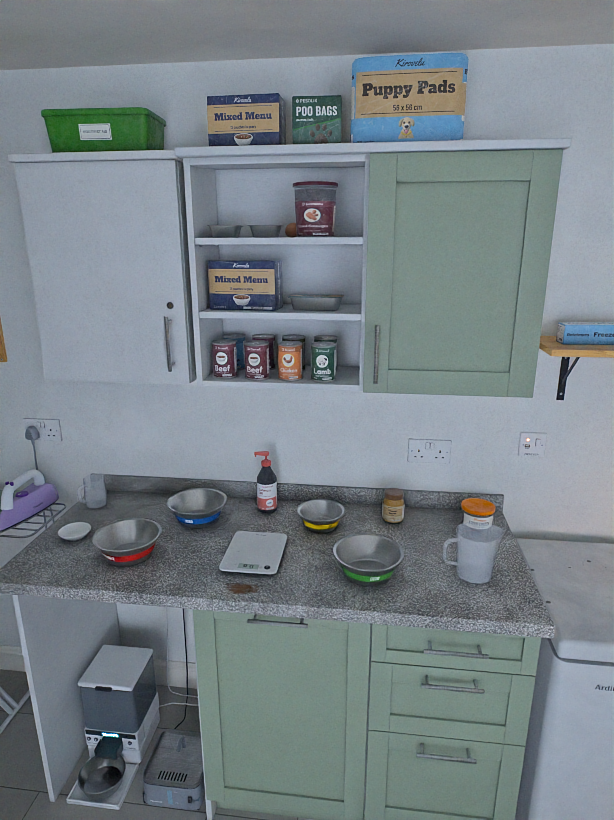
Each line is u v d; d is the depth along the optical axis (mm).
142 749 1997
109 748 1954
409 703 1546
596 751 1475
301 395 1916
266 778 1695
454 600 1453
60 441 2090
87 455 2093
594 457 1850
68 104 1735
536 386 1806
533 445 1855
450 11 1296
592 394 1791
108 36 1448
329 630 1509
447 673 1492
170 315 1634
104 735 1960
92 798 1852
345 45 1520
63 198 1574
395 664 1505
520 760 1545
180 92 1684
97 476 2091
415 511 1931
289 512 1927
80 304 1659
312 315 1565
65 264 1629
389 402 1884
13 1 1236
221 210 1753
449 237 1444
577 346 1576
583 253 1673
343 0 1236
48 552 1682
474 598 1461
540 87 1562
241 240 1529
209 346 1719
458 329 1510
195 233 1550
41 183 1569
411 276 1485
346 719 1580
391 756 1609
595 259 1673
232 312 1592
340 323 1809
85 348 1699
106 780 1922
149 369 1692
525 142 1341
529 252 1423
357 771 1631
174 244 1572
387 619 1410
